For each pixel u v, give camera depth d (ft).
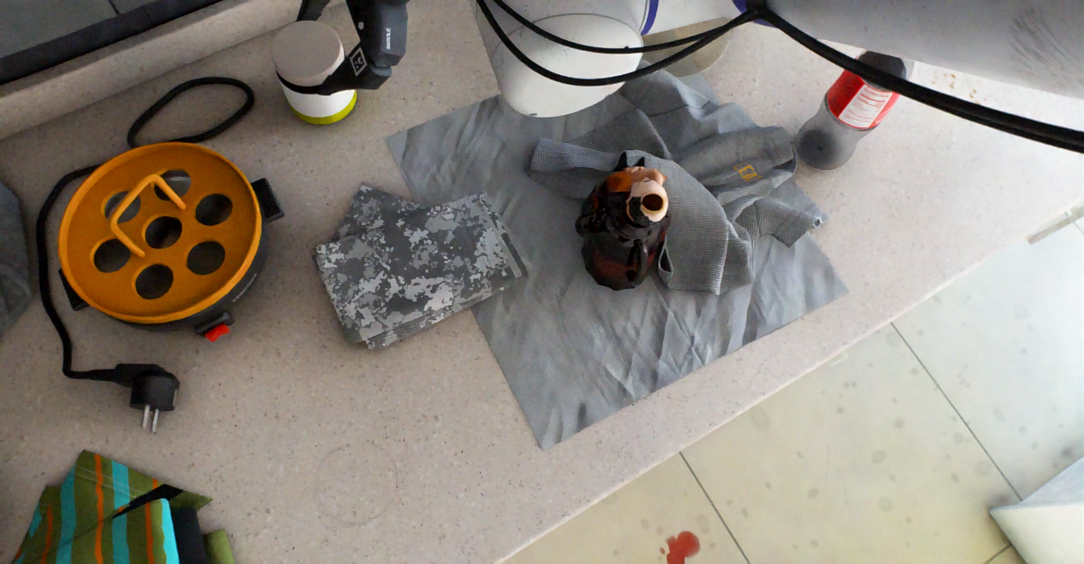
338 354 2.217
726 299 2.369
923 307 5.661
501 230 2.374
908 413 5.357
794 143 2.600
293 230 2.345
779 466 5.152
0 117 2.300
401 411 2.171
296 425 2.135
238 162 2.413
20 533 1.980
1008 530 5.035
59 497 1.993
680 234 2.341
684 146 2.526
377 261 2.255
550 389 2.225
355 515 2.062
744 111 2.594
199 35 2.442
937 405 5.395
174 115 2.456
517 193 2.448
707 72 2.679
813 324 2.366
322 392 2.174
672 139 2.529
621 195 2.105
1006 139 2.677
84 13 1.020
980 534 5.089
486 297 2.297
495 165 2.479
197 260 2.150
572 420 2.197
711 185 2.431
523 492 2.117
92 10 1.023
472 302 2.278
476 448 2.150
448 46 2.634
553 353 2.265
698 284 2.334
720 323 2.339
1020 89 2.762
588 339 2.289
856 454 5.223
